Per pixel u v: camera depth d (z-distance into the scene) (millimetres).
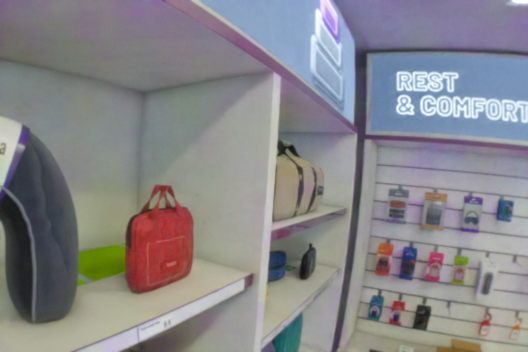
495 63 1174
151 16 391
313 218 1013
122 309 444
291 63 750
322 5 936
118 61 583
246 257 695
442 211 1493
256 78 660
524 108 1118
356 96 1861
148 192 863
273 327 847
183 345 824
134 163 870
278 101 666
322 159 1496
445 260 1595
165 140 817
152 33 452
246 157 683
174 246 565
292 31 740
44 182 337
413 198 1693
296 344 1330
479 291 1386
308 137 1528
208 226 749
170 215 563
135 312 440
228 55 553
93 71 642
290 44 735
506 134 1184
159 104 827
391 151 1750
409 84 1435
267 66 606
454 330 1553
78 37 445
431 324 1634
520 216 1352
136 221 499
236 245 708
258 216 674
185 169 781
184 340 820
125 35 454
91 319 396
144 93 862
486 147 1238
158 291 534
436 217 1508
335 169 1463
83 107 700
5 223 318
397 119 1487
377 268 1711
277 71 646
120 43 487
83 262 633
